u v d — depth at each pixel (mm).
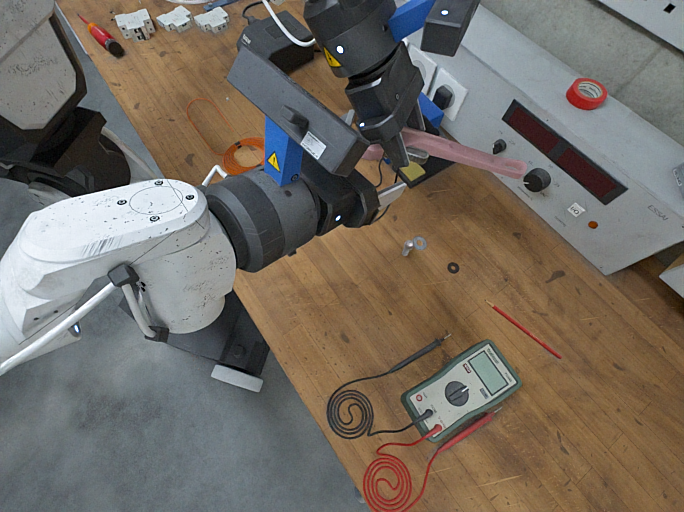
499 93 654
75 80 490
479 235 705
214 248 255
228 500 1243
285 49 839
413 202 735
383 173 766
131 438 1318
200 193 249
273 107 246
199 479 1268
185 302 267
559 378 590
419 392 538
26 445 1300
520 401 573
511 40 672
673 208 514
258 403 1381
